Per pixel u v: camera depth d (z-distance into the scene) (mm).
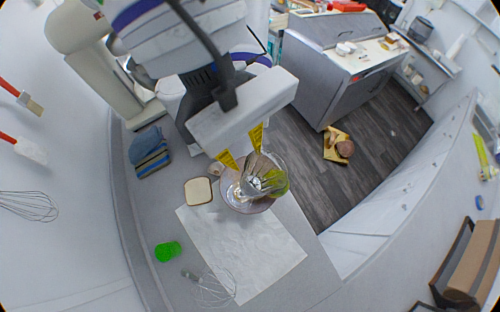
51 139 280
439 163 637
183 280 442
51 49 293
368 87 1251
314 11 949
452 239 381
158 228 519
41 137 244
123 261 373
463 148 559
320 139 1646
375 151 1552
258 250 480
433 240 405
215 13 69
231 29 84
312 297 400
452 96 1242
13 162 149
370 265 419
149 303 337
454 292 217
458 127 721
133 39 67
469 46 718
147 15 56
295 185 1466
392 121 1709
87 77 399
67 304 139
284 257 465
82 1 102
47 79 282
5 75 126
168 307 392
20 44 156
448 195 469
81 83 473
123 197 519
